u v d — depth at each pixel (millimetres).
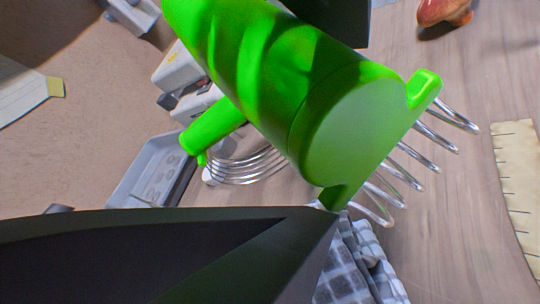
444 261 164
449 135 203
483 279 153
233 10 77
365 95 51
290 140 53
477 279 154
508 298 147
